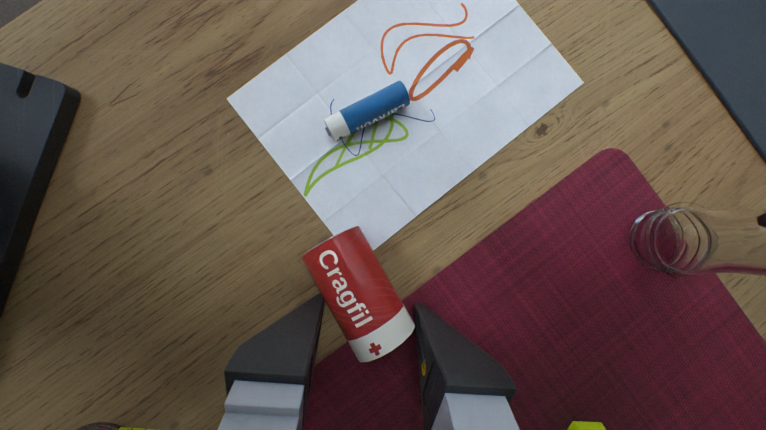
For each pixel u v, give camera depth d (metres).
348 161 0.171
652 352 0.168
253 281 0.168
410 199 0.171
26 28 0.172
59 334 0.165
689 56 0.177
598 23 0.178
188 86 0.172
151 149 0.170
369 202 0.171
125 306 0.167
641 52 0.178
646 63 0.178
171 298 0.167
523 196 0.173
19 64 0.171
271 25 0.175
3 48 0.171
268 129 0.171
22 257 0.167
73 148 0.170
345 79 0.173
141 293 0.167
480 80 0.175
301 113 0.172
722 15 0.177
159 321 0.167
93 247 0.168
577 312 0.168
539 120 0.175
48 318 0.166
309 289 0.169
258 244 0.169
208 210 0.170
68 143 0.170
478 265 0.168
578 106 0.176
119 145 0.170
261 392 0.091
